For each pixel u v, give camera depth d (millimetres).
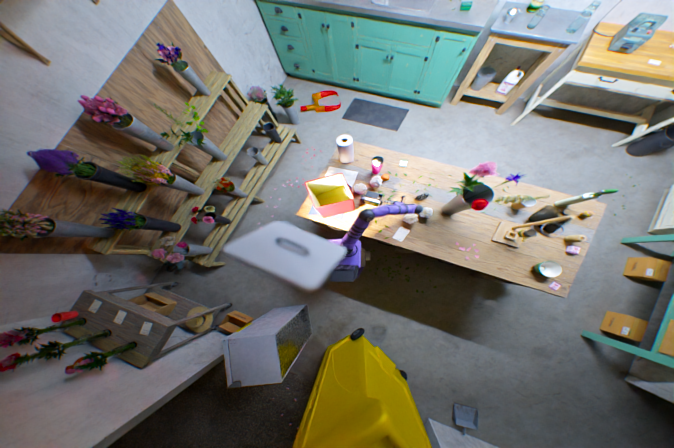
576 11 1566
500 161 2261
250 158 2548
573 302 1981
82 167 1266
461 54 1759
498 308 2032
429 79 2076
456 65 1859
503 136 2302
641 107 2062
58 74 1162
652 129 1880
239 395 2121
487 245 1281
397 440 847
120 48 1317
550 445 1821
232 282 2318
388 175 1367
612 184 2119
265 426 2053
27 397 1087
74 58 1183
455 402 1938
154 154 1671
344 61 2181
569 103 2070
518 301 2026
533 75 1851
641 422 1789
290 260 493
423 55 1865
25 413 1019
